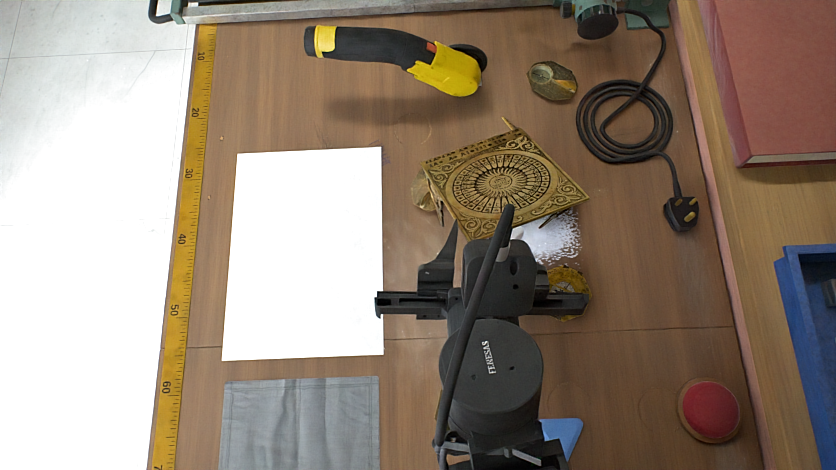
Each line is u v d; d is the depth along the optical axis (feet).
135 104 6.147
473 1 2.889
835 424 1.094
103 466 4.995
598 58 2.836
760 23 1.395
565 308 1.518
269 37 2.949
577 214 2.582
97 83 6.249
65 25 6.513
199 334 2.474
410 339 2.436
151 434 2.350
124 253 5.613
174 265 2.574
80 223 5.732
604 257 2.514
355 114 2.788
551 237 2.550
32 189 5.872
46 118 6.133
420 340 2.430
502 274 1.229
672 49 2.836
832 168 1.346
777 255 1.285
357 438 2.312
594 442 2.277
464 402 1.069
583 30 2.629
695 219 2.471
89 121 6.101
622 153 2.653
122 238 5.664
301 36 2.944
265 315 2.487
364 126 2.765
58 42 6.442
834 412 1.100
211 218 2.643
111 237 5.671
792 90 1.334
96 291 5.501
